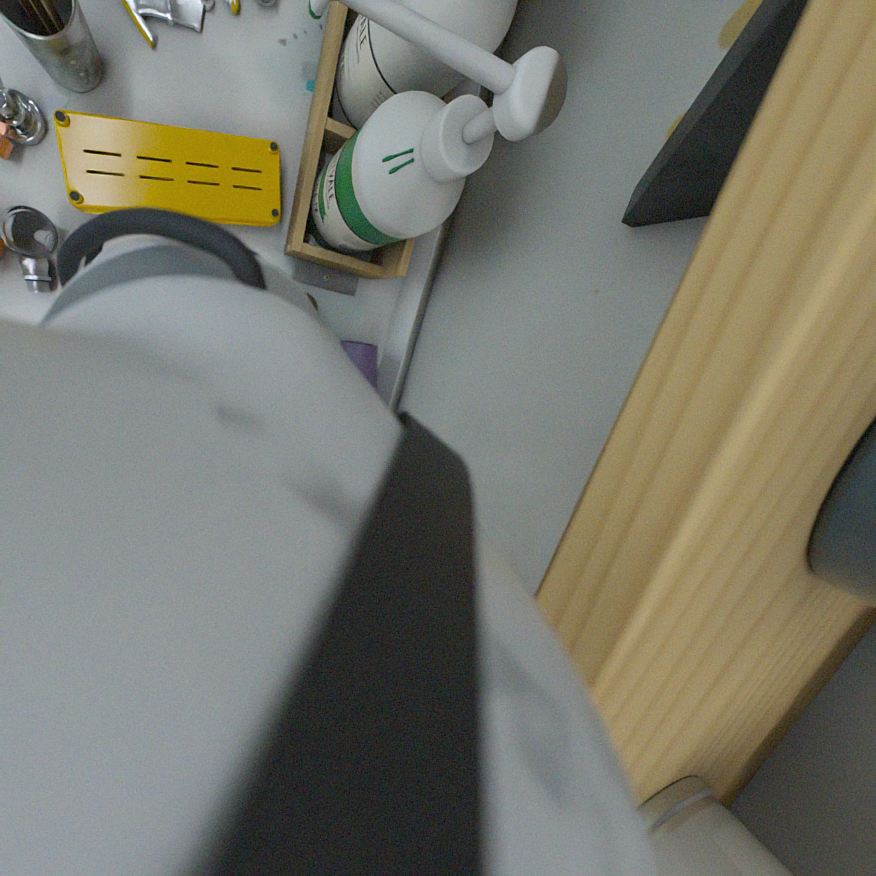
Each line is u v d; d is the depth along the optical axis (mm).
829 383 62
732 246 63
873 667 141
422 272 455
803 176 56
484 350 357
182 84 359
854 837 140
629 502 73
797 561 87
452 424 387
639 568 70
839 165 53
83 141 315
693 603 74
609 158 264
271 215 378
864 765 140
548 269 300
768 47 105
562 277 287
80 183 323
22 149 336
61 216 361
